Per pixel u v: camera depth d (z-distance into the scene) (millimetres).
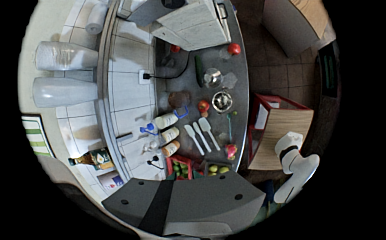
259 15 962
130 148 462
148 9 236
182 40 466
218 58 552
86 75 320
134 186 54
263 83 1018
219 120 544
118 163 221
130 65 530
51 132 118
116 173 262
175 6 217
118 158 228
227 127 515
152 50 678
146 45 633
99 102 220
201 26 339
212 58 572
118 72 466
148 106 622
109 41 249
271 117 377
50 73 159
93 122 324
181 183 66
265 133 385
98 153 226
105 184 178
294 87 736
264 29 956
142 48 605
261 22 942
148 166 534
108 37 245
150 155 572
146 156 542
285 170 127
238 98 490
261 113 835
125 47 501
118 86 462
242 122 469
